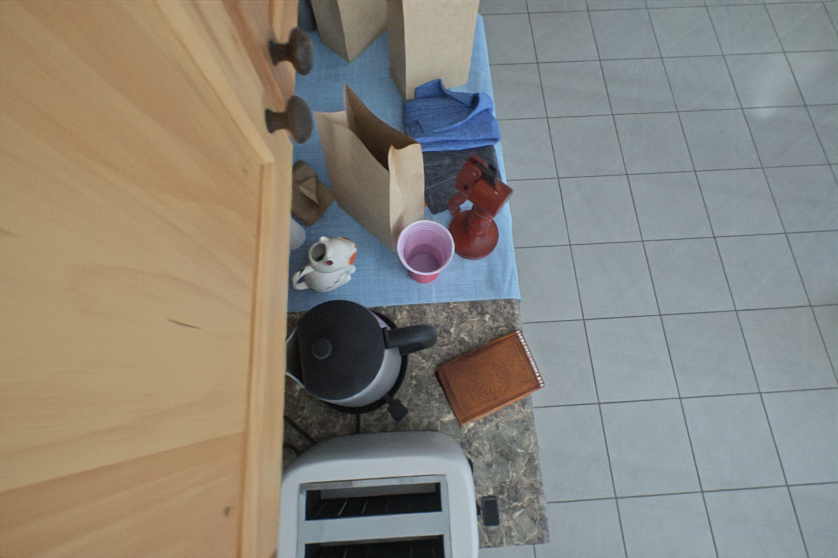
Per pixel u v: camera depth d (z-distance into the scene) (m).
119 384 0.132
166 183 0.164
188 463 0.169
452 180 0.761
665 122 1.940
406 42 0.706
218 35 0.204
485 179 0.573
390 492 0.539
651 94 1.986
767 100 1.982
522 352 0.703
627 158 1.879
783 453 1.514
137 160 0.147
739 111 1.961
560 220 1.785
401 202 0.648
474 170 0.560
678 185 1.841
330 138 0.571
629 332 1.642
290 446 0.656
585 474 1.487
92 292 0.123
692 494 1.471
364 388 0.484
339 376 0.482
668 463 1.500
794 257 1.744
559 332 1.640
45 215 0.108
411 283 0.747
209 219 0.199
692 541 1.427
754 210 1.807
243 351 0.231
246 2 0.246
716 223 1.787
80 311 0.118
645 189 1.833
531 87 1.993
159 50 0.165
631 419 1.544
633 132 1.921
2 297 0.095
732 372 1.599
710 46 2.077
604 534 1.431
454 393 0.682
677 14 2.139
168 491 0.155
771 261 1.737
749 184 1.845
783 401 1.569
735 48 2.075
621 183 1.841
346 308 0.508
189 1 0.177
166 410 0.156
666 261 1.733
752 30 2.111
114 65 0.138
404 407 0.647
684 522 1.444
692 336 1.639
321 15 0.829
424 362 0.707
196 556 0.172
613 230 1.773
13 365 0.097
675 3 2.161
